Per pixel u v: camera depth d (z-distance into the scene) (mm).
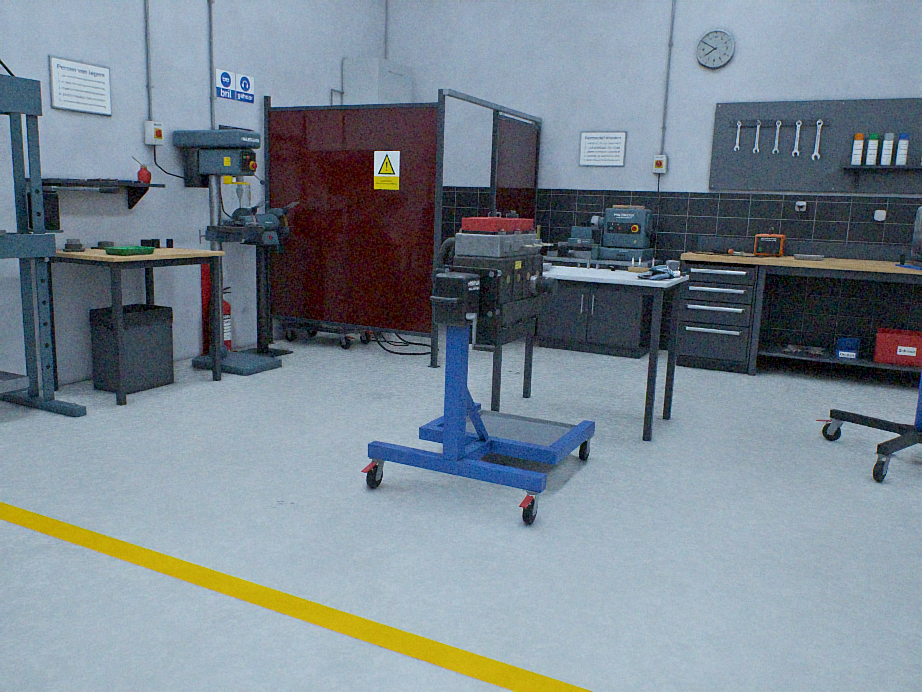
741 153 6314
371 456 3301
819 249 6157
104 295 5068
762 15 6126
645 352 6606
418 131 5585
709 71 6362
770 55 6141
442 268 3265
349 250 6004
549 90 6993
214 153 5271
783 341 6396
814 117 6038
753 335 5851
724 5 6240
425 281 5737
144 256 4432
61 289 4784
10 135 4390
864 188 5953
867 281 6054
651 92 6594
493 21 7138
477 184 7446
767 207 6304
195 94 5567
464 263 3180
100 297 5042
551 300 6632
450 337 3043
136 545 2687
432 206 5621
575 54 6840
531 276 3399
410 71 7392
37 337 4676
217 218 5430
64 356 4854
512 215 3418
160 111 5307
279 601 2349
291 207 5999
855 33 5859
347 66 7046
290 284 6314
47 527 2805
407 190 5696
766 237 5948
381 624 2241
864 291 6074
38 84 4020
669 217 6668
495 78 7209
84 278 4920
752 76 6222
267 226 5852
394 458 3248
